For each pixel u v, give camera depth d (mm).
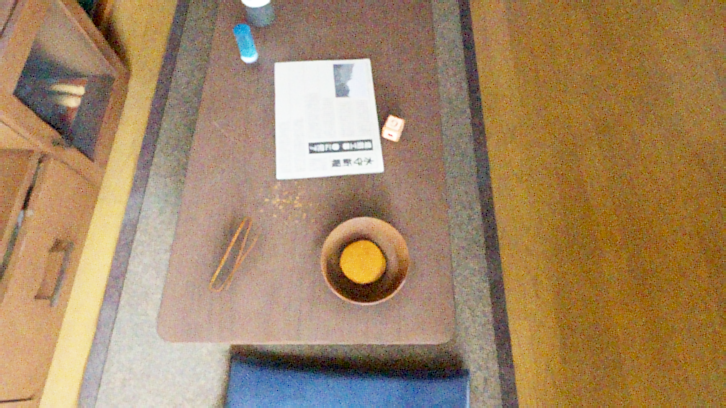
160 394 915
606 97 1337
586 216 1166
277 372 899
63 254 922
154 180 1108
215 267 704
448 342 1000
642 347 1036
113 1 1335
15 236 946
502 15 1445
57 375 922
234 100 835
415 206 773
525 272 1090
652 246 1145
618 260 1122
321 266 671
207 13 1345
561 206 1173
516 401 960
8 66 758
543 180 1201
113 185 1103
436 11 1419
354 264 688
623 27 1464
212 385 929
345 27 931
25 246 813
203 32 1313
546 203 1173
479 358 991
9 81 761
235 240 720
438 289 716
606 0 1511
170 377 929
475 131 1241
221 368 943
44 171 869
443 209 775
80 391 907
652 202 1199
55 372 924
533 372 995
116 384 916
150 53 1277
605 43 1428
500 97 1306
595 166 1232
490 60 1362
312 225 745
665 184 1225
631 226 1164
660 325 1061
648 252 1137
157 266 1021
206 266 703
